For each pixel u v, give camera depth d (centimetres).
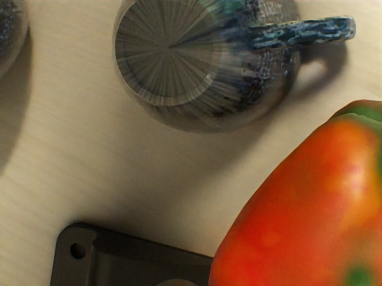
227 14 35.3
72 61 42.6
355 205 32.7
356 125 33.9
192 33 35.3
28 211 44.1
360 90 39.1
